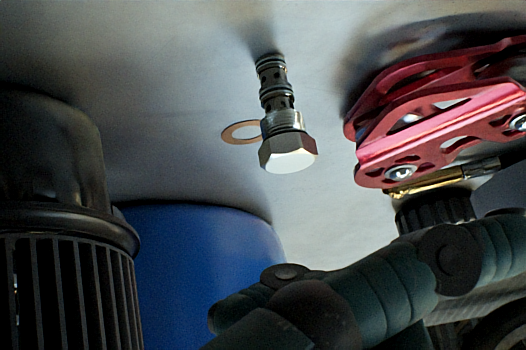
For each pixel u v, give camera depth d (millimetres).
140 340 376
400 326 166
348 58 410
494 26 405
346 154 533
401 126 454
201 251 539
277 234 644
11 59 359
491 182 582
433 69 404
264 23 366
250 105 442
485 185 587
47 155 358
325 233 698
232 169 524
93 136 390
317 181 572
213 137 473
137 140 459
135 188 527
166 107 427
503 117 423
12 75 372
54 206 341
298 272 207
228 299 198
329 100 452
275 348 149
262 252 580
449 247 171
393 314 163
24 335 319
